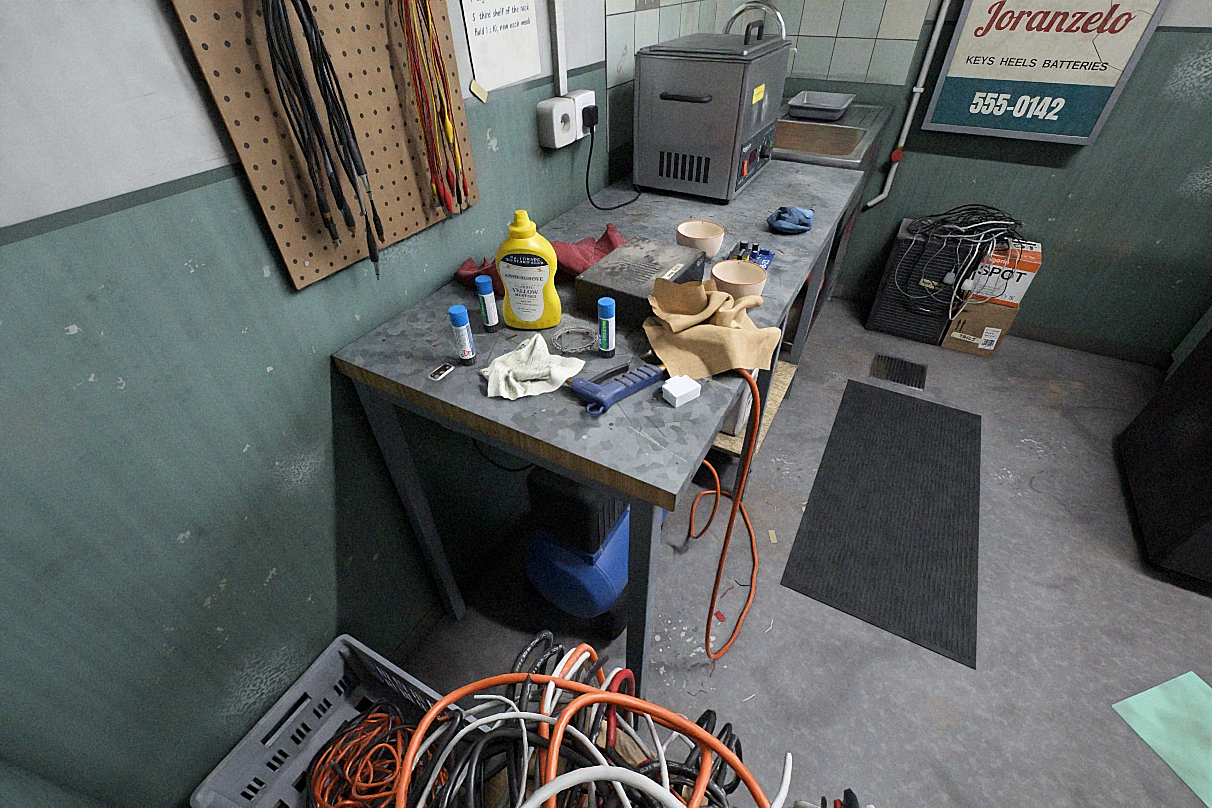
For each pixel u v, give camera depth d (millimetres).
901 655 1290
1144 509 1528
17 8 460
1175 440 1498
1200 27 1621
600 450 669
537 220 1216
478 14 890
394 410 1003
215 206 638
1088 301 2152
